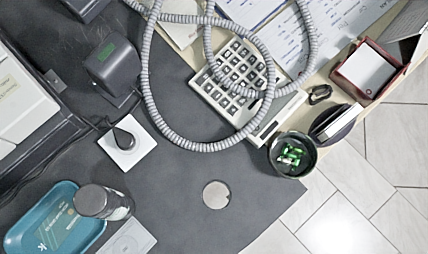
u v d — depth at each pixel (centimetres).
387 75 84.4
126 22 89.5
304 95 83.3
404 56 88.2
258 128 82.3
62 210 81.1
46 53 88.0
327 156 160.1
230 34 89.2
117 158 82.8
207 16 85.4
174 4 89.4
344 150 160.6
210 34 86.9
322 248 153.5
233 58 86.2
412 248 153.8
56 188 81.1
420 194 157.6
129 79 80.3
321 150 84.4
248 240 80.9
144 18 89.9
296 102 83.0
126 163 82.7
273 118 82.6
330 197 157.2
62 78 87.0
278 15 89.3
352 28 88.9
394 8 90.6
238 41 87.5
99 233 79.2
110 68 72.0
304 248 153.5
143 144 83.4
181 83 87.0
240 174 83.4
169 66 87.7
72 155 83.9
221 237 81.0
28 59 87.7
